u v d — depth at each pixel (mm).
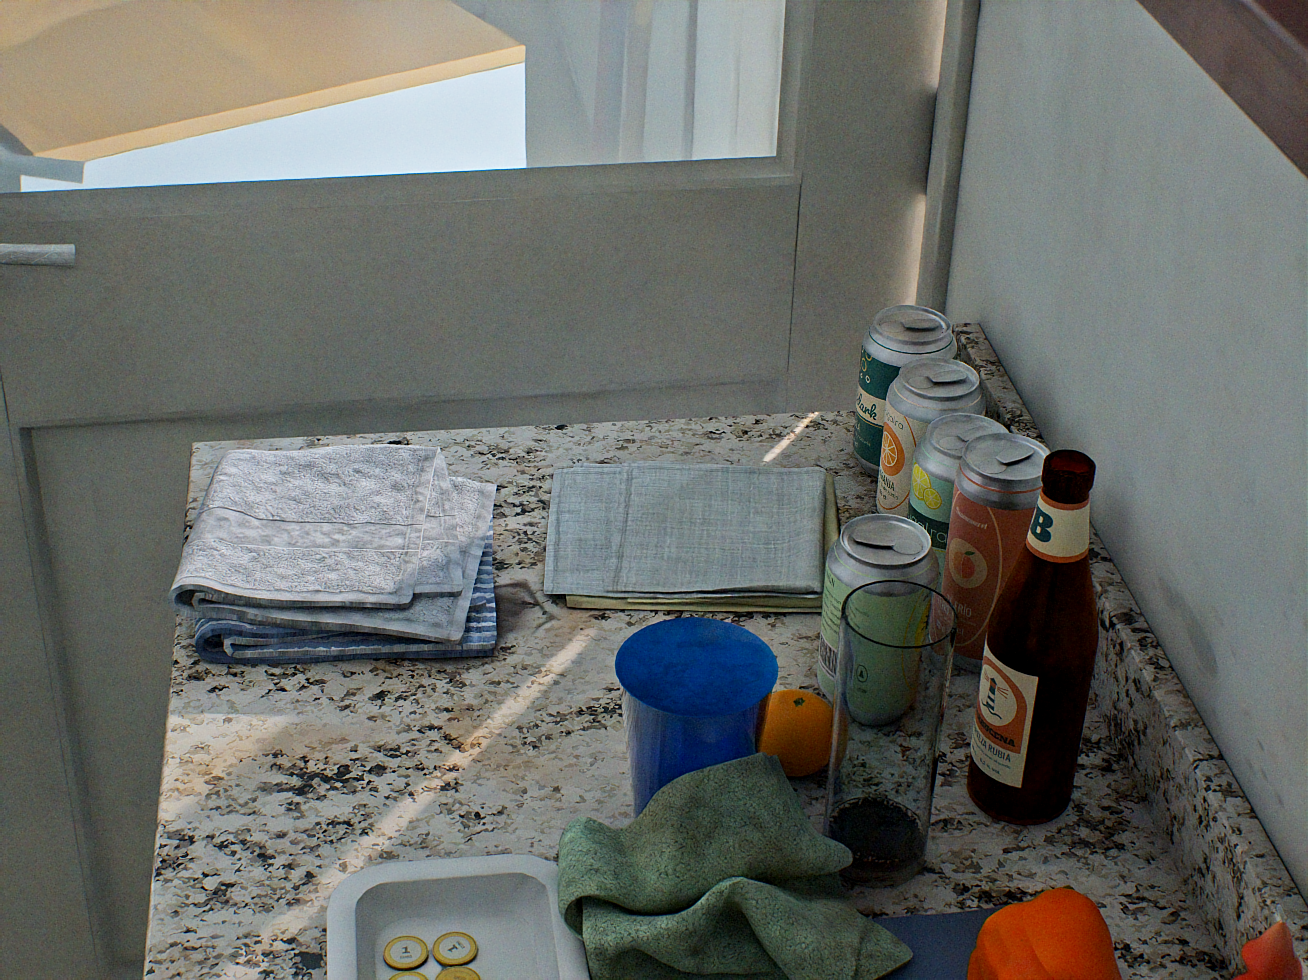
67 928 1907
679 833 1073
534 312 1647
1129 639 1219
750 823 1088
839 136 1609
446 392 1673
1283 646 1051
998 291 1495
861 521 1240
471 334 1648
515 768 1215
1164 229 1178
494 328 1649
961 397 1366
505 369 1670
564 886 1056
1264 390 1057
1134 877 1151
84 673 1772
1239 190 1074
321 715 1252
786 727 1187
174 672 1284
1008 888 1141
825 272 1672
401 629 1290
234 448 1504
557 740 1238
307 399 1654
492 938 1092
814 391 1731
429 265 1610
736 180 1617
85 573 1715
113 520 1688
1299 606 1030
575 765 1219
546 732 1244
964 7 1503
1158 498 1209
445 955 1078
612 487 1463
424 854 1153
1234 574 1106
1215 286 1111
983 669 1157
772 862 1084
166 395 1631
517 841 1163
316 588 1306
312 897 1122
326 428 1683
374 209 1577
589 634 1327
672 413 1729
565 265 1629
